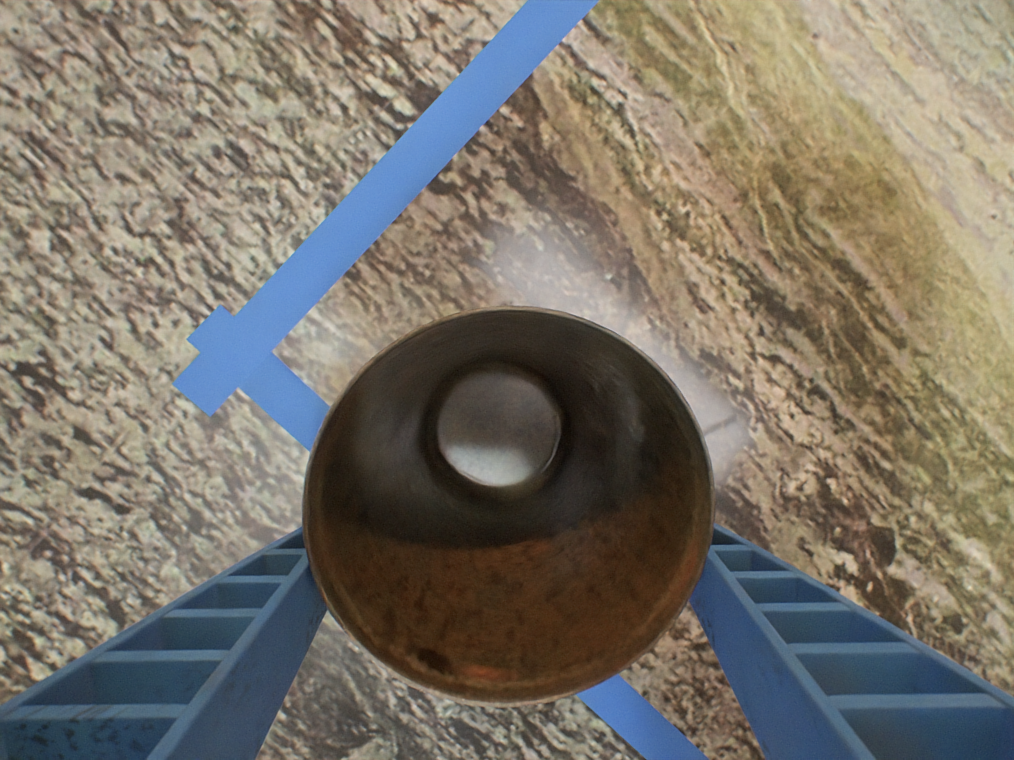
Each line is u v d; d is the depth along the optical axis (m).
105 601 0.225
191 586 0.226
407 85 0.212
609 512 0.173
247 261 0.215
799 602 0.122
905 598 0.246
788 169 0.224
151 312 0.215
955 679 0.091
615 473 0.177
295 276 0.216
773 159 0.223
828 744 0.081
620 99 0.218
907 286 0.232
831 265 0.229
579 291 0.224
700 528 0.134
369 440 0.154
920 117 0.225
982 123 0.227
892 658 0.097
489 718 0.239
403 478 0.183
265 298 0.216
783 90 0.221
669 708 0.244
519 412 0.221
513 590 0.168
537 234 0.221
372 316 0.220
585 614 0.151
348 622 0.129
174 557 0.224
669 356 0.229
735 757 0.248
